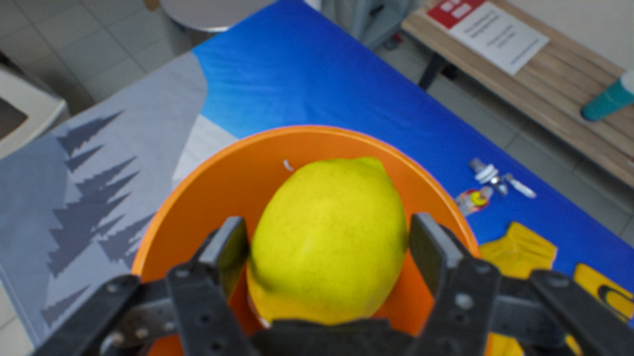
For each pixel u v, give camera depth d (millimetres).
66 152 539
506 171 552
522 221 513
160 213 218
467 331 60
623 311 437
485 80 1068
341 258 109
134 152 544
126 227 487
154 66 1593
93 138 553
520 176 548
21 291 443
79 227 485
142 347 88
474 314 64
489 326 61
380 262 114
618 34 1063
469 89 1596
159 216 217
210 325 64
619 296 445
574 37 1163
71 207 498
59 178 518
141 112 580
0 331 1066
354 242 111
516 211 520
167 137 559
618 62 1113
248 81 620
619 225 1305
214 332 62
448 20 1166
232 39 668
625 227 1303
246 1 1213
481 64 1082
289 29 687
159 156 542
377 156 258
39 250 468
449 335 59
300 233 111
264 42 667
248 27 685
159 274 221
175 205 225
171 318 89
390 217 120
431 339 58
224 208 293
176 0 1202
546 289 77
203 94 603
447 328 61
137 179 522
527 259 464
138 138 556
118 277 88
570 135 970
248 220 354
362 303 113
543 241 478
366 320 72
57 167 527
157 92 601
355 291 110
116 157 539
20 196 503
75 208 497
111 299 81
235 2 1208
